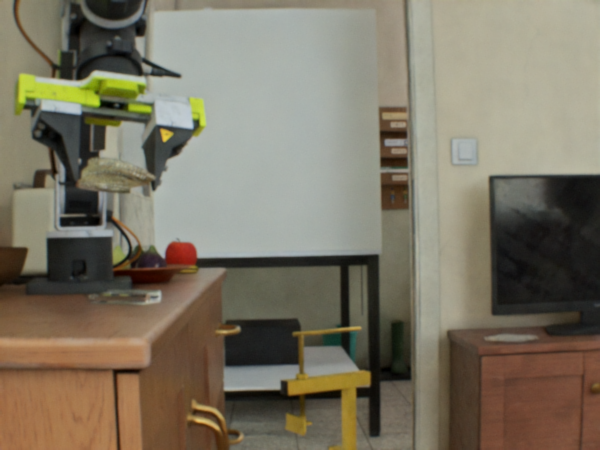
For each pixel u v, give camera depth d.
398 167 5.491
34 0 2.040
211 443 1.463
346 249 3.727
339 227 3.725
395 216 5.512
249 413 4.320
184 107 0.838
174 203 3.689
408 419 4.095
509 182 2.676
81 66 0.817
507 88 2.908
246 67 3.695
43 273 1.566
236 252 3.712
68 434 0.675
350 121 3.720
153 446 0.744
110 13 0.798
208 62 3.687
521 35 2.908
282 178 3.710
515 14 2.906
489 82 2.906
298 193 3.714
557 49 2.913
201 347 1.321
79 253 1.163
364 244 3.731
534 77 2.911
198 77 3.685
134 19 0.819
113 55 0.811
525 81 2.910
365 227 3.730
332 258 3.741
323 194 3.719
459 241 2.910
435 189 2.897
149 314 0.851
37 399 0.673
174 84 3.681
